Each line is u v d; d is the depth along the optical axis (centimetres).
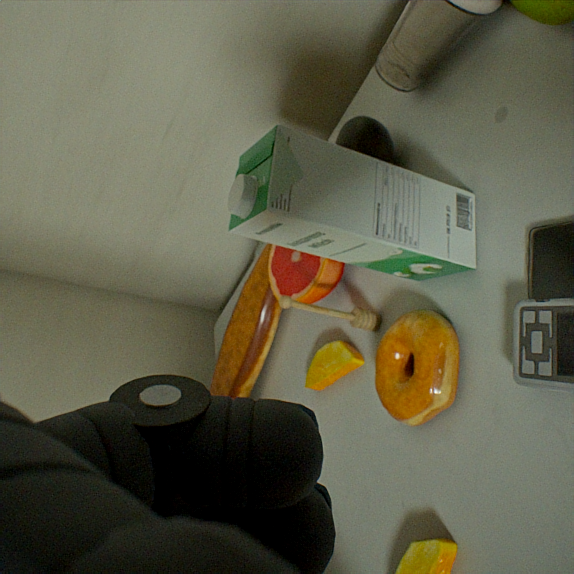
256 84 80.8
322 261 58.7
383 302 54.9
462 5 48.1
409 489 45.1
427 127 56.1
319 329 64.6
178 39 74.8
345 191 40.9
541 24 45.7
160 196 91.0
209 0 72.2
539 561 33.9
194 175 89.4
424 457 44.6
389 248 42.1
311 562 11.0
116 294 102.7
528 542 34.8
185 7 72.3
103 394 86.5
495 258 43.4
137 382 11.4
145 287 103.8
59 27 71.4
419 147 56.4
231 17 74.0
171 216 94.0
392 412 45.5
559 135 41.0
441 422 43.9
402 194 43.4
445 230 44.5
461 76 53.3
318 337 64.3
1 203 87.1
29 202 87.8
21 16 69.8
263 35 76.3
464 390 42.7
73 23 71.4
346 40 78.7
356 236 40.4
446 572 39.3
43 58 73.6
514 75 46.9
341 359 56.2
